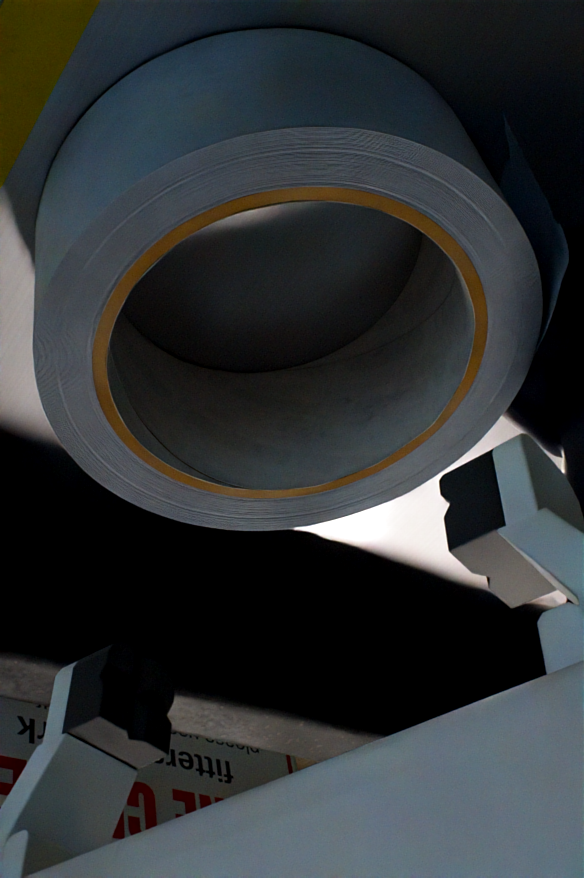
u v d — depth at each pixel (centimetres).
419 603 37.2
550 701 11.1
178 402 26.1
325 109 19.1
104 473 23.9
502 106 23.8
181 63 21.1
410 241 26.0
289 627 34.4
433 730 12.0
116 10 21.0
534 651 40.7
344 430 26.2
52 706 19.0
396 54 22.5
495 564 14.9
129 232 19.5
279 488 25.2
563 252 21.6
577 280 26.1
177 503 25.0
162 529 32.3
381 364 26.8
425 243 25.7
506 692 11.7
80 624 29.3
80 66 21.7
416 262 26.5
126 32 21.3
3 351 26.6
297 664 33.4
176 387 26.5
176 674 30.2
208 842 13.2
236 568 34.2
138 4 20.9
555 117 24.2
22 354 26.7
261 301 26.7
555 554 13.3
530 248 21.2
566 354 26.5
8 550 29.7
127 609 30.8
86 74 21.8
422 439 24.7
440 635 38.9
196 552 33.3
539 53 23.0
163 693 19.5
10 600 28.5
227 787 104.7
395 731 34.1
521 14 22.3
